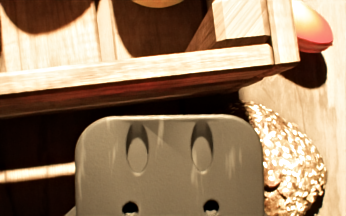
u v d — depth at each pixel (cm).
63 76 20.9
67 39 36.7
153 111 37.9
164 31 37.3
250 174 11.6
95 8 37.5
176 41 37.3
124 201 11.4
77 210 11.4
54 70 20.8
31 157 37.0
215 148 11.5
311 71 39.1
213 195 11.5
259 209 11.5
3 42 36.3
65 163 37.2
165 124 11.5
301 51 36.7
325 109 39.0
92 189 11.4
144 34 37.1
